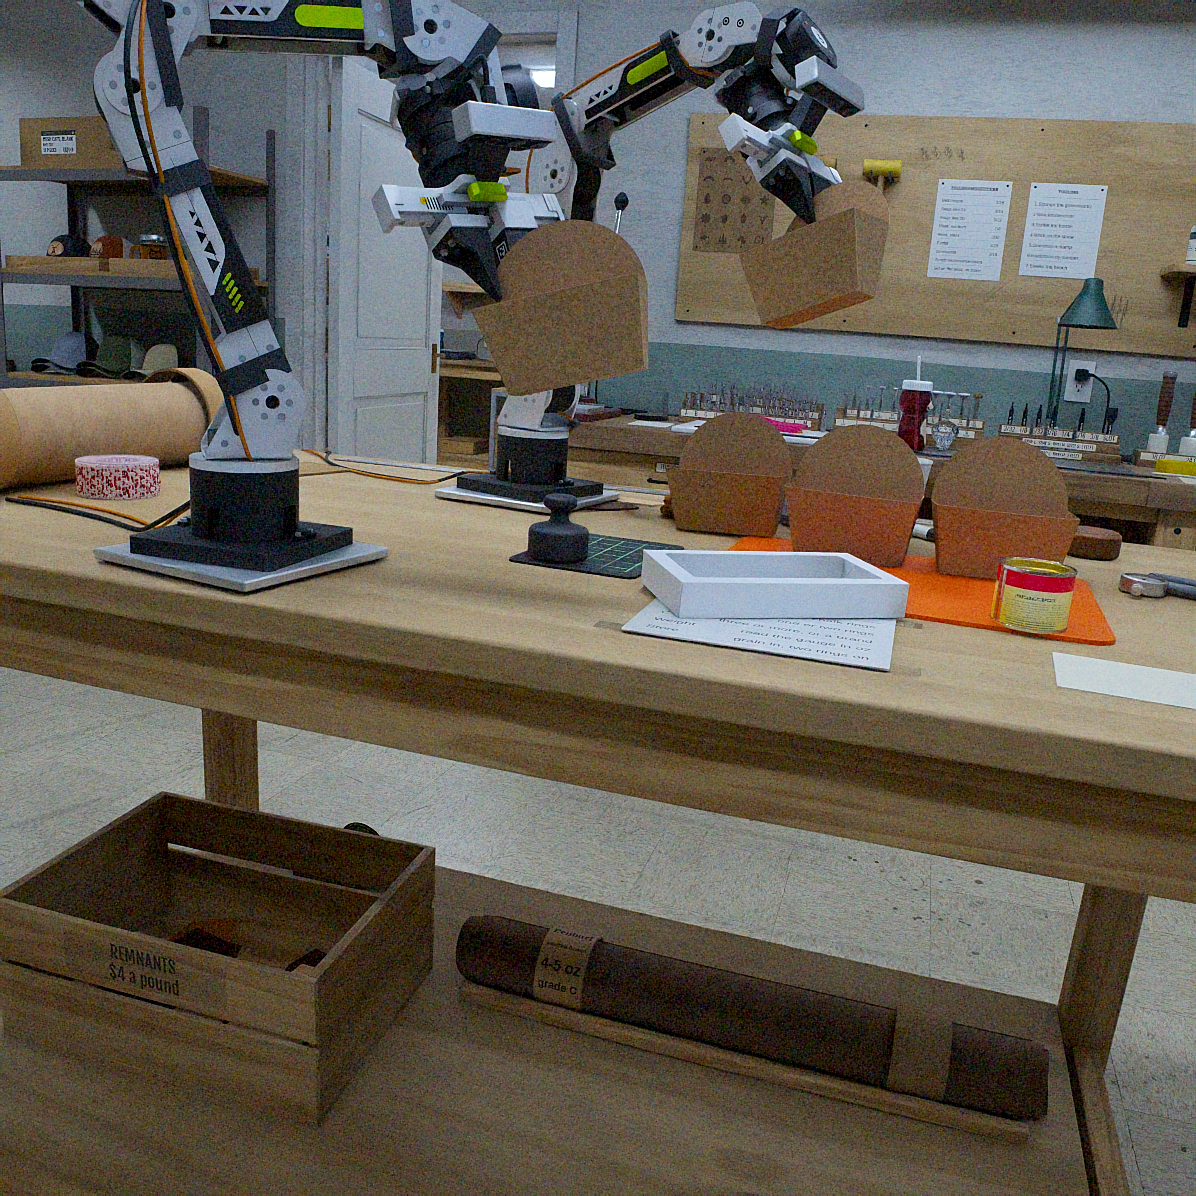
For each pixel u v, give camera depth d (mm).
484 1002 1406
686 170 3038
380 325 4005
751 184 2987
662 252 3132
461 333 7996
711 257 3072
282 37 797
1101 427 2860
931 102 2811
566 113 1178
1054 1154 1197
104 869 1417
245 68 3422
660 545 1103
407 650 754
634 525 1226
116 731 2729
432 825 2342
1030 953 1976
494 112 805
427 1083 1256
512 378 835
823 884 2195
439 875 1747
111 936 1186
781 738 728
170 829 1549
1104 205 2717
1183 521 2253
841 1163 1169
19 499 1108
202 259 809
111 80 750
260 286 3559
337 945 1193
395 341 4157
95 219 3738
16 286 3918
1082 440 2646
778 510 1180
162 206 785
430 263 4349
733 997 1326
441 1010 1396
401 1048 1315
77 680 924
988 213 2811
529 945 1410
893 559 1064
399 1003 1378
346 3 806
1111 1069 1649
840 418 2756
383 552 950
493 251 888
